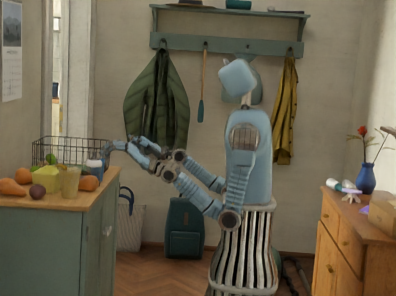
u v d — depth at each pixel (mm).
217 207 2213
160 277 3889
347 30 4187
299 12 3936
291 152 4168
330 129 4311
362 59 4061
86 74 3976
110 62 4257
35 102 2882
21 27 2585
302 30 4095
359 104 4046
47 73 2954
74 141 4057
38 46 2873
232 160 2128
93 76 4082
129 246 4310
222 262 2320
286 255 4466
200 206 2226
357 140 4027
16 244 2240
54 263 2251
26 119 2761
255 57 4090
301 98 4275
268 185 2256
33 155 2909
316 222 4434
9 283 2268
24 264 2254
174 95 4057
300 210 4421
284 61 4059
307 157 4350
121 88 4287
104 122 4333
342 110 4285
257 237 2300
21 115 2685
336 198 2949
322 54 4219
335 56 4219
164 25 4204
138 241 4307
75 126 4039
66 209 2203
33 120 2870
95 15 4014
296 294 3704
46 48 2927
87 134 4055
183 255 4237
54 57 6681
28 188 2406
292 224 4441
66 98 3994
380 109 3545
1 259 2252
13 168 2627
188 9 3950
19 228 2229
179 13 4188
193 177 4392
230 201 2190
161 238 4480
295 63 4233
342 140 4323
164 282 3811
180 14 4189
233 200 2186
